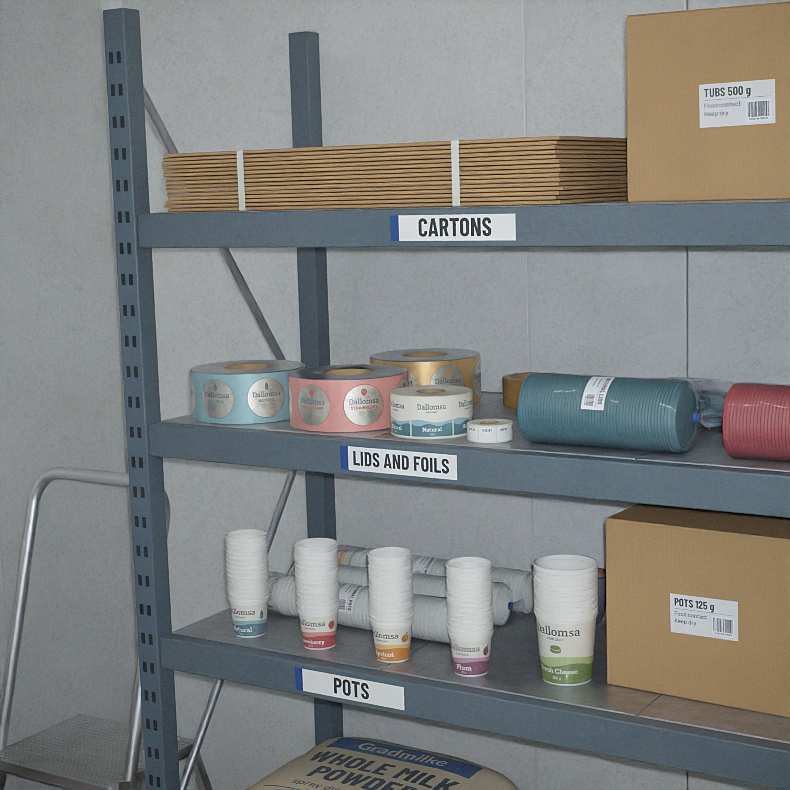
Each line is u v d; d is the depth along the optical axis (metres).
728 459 1.924
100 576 3.118
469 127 2.647
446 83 2.659
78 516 3.052
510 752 2.784
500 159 2.021
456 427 2.148
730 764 1.907
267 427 2.291
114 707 3.177
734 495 1.854
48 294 2.946
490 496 2.730
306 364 2.790
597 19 2.488
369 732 2.956
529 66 2.567
